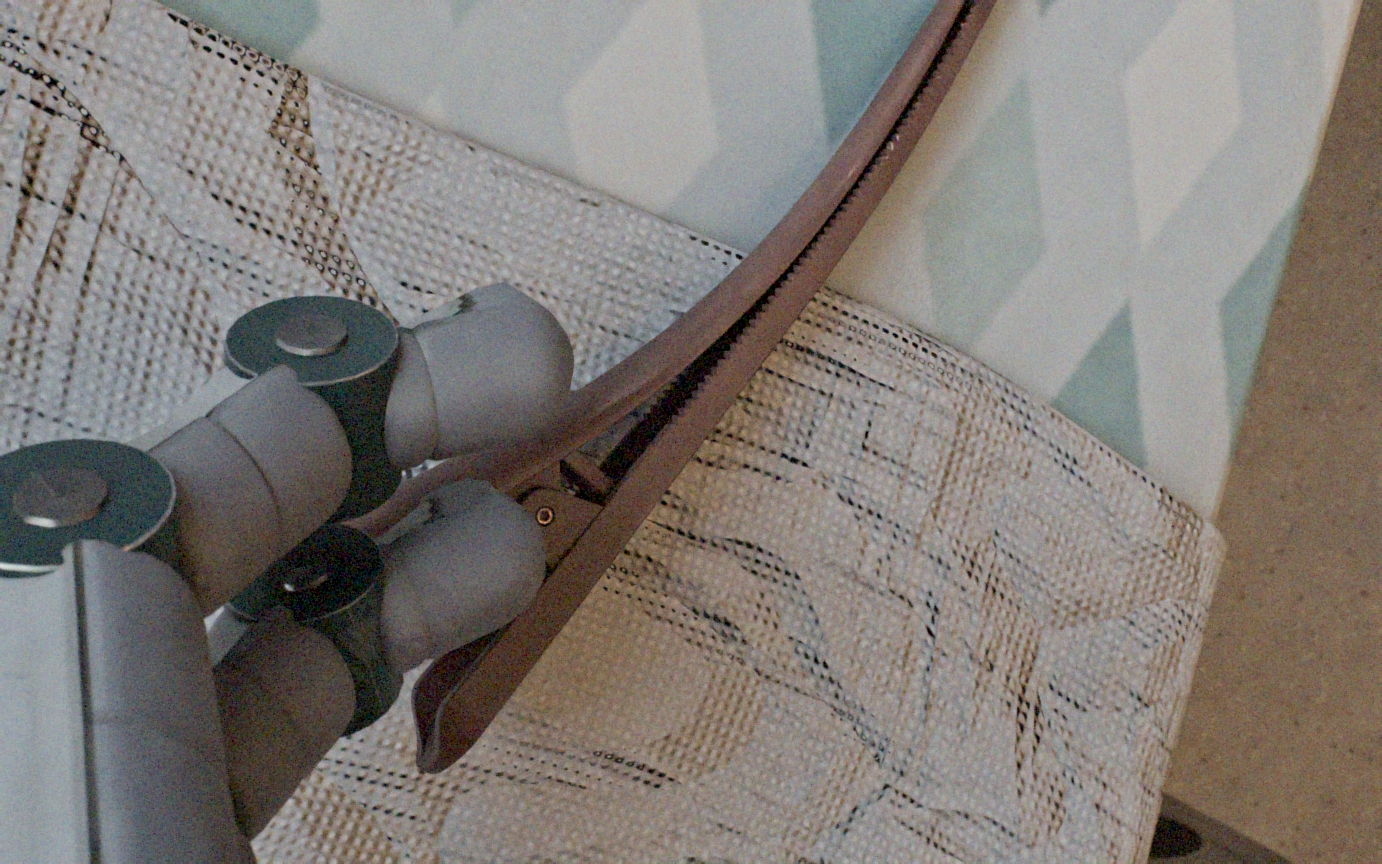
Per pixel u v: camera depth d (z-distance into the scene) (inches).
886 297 8.30
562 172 7.64
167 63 6.90
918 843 8.68
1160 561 8.91
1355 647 55.95
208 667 4.86
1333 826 56.63
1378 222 54.00
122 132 6.89
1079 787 8.89
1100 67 8.55
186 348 7.10
